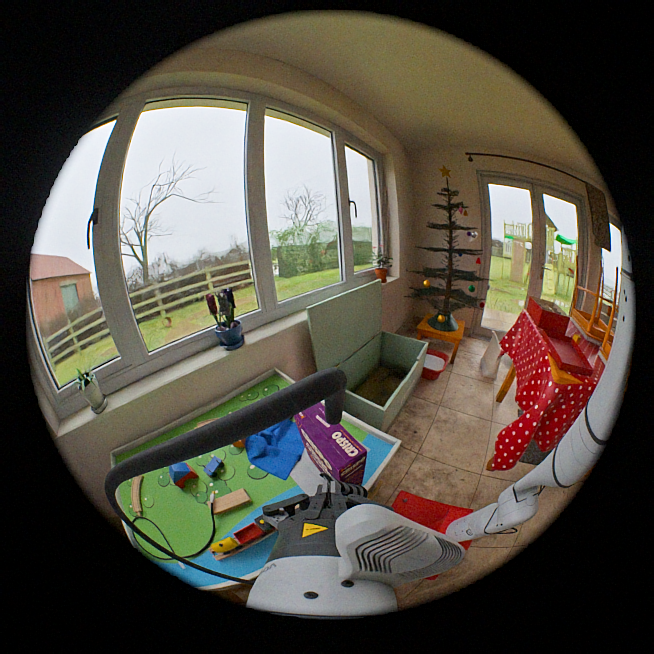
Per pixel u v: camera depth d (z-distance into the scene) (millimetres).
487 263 1600
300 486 330
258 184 678
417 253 2085
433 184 1611
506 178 1027
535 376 432
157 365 504
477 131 759
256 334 784
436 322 1633
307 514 94
